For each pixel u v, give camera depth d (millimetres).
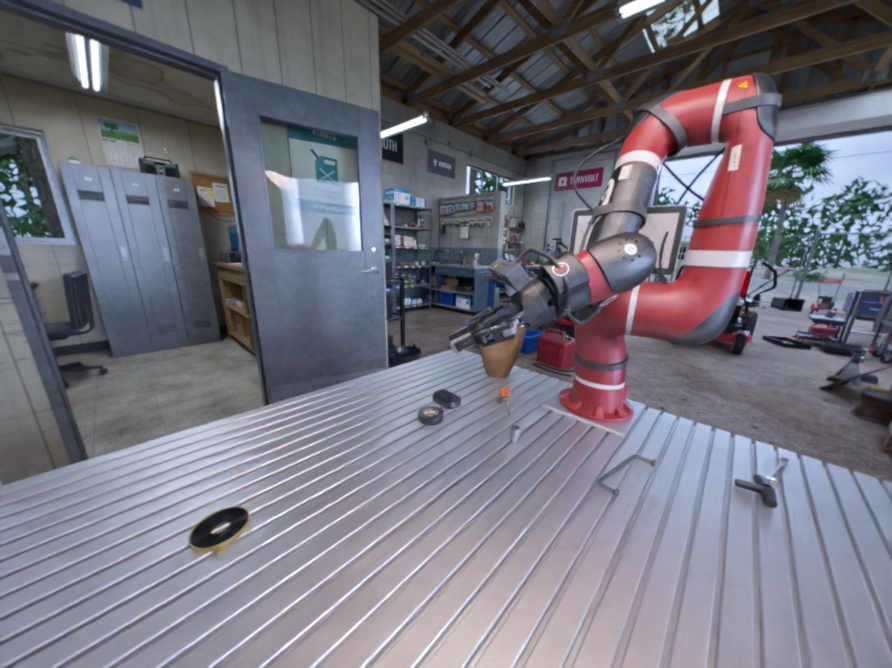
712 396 2667
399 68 4973
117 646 354
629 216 612
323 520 525
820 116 4789
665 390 2758
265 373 2000
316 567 447
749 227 586
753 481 666
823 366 3520
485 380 1115
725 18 5167
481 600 412
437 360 1302
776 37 5265
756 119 543
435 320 5223
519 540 506
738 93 551
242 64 1652
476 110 6413
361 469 648
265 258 1849
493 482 623
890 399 2358
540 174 8263
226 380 2685
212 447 703
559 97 6524
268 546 476
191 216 3317
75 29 1286
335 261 2065
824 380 3105
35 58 2381
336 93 2025
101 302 2967
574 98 6662
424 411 852
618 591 428
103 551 466
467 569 451
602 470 680
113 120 3079
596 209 646
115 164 3141
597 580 442
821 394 2775
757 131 545
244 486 596
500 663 349
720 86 570
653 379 2997
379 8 3851
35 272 2920
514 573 448
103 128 3043
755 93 541
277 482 606
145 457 665
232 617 387
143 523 509
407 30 3612
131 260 3058
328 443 730
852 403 2616
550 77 5899
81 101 2918
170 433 1918
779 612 408
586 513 555
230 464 651
